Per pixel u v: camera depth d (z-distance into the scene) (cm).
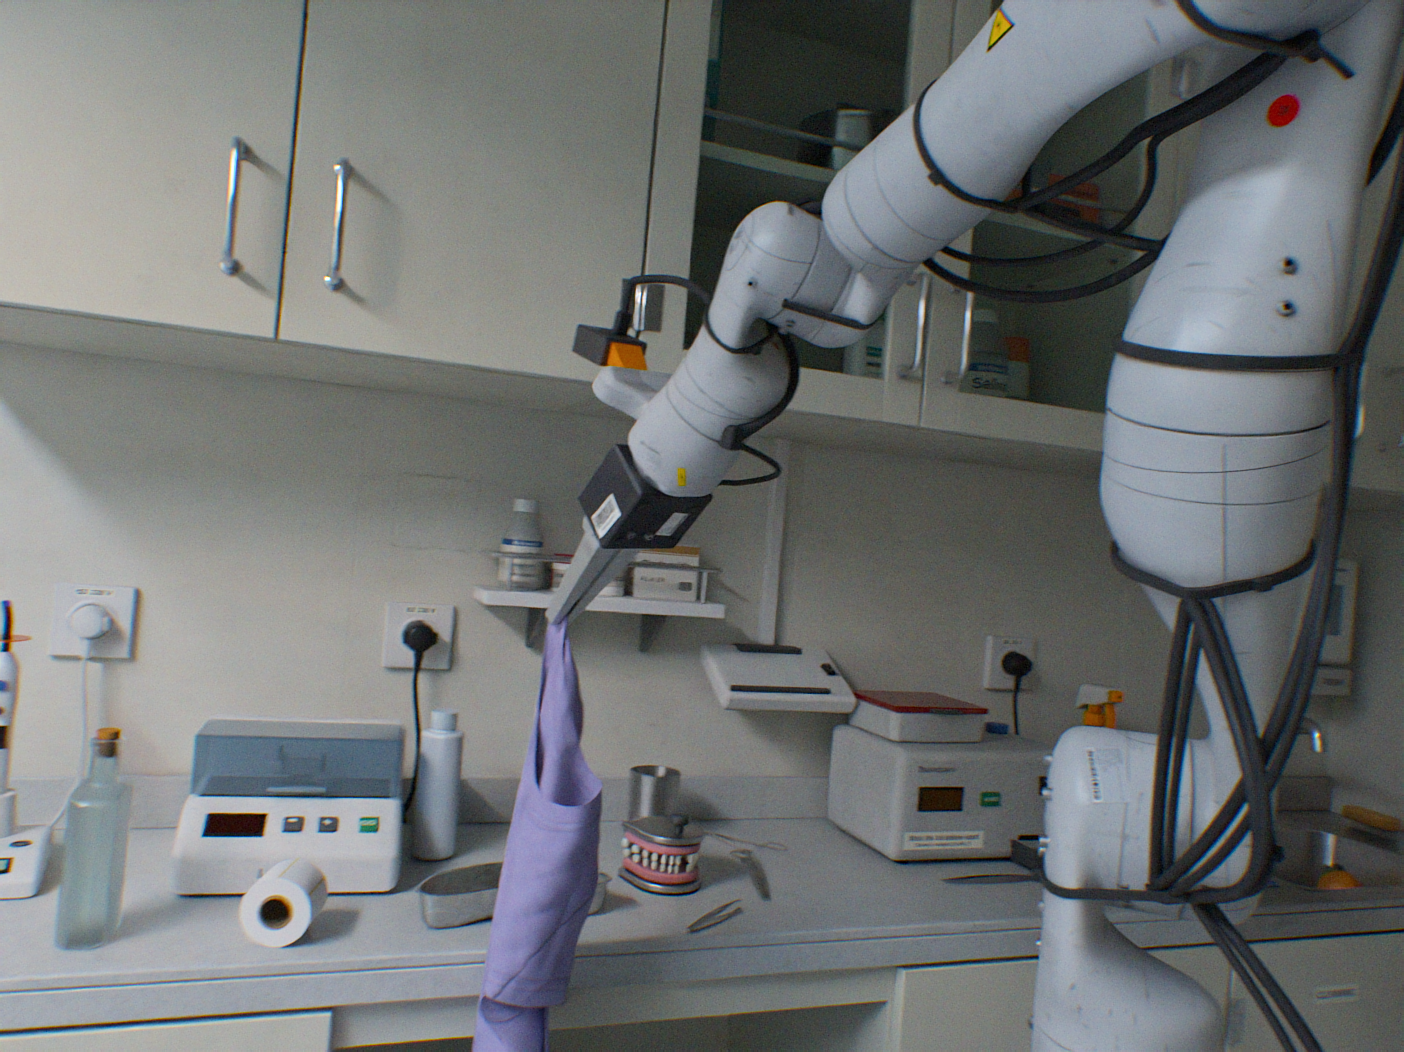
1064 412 134.0
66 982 83.0
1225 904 51.3
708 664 146.1
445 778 120.9
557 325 110.8
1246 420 43.3
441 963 93.2
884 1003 112.4
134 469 124.7
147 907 100.7
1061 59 43.7
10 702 106.6
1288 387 42.9
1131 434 46.6
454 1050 135.4
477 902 103.0
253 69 100.0
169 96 97.5
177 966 86.0
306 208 101.9
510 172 108.7
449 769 121.1
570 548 143.4
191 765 127.5
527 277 109.6
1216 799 51.1
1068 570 172.9
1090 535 174.3
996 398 130.3
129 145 96.5
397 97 104.6
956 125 49.7
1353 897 134.1
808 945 106.0
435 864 120.1
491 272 108.2
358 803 113.0
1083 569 174.0
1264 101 44.2
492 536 139.7
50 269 94.5
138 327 99.8
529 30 109.1
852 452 158.4
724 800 149.9
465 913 102.2
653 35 113.8
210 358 118.0
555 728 85.5
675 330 115.4
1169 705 47.4
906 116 53.7
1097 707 161.1
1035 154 49.4
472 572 138.9
